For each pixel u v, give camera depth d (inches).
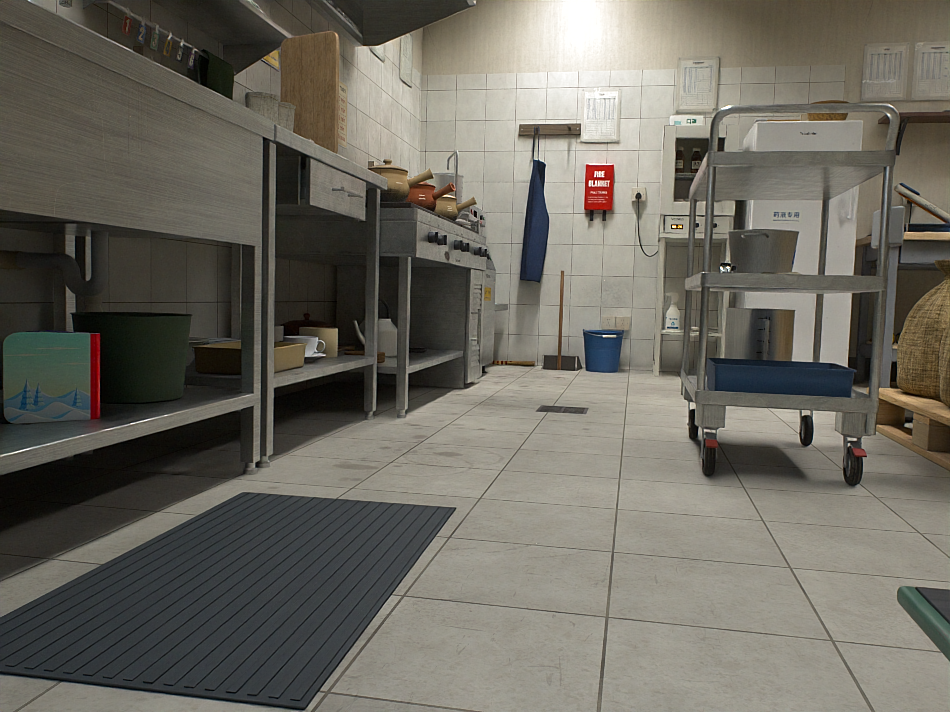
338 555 53.32
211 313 110.71
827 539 60.78
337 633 41.15
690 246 104.39
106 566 49.74
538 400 137.91
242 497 67.44
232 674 36.45
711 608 46.41
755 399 79.34
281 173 84.88
